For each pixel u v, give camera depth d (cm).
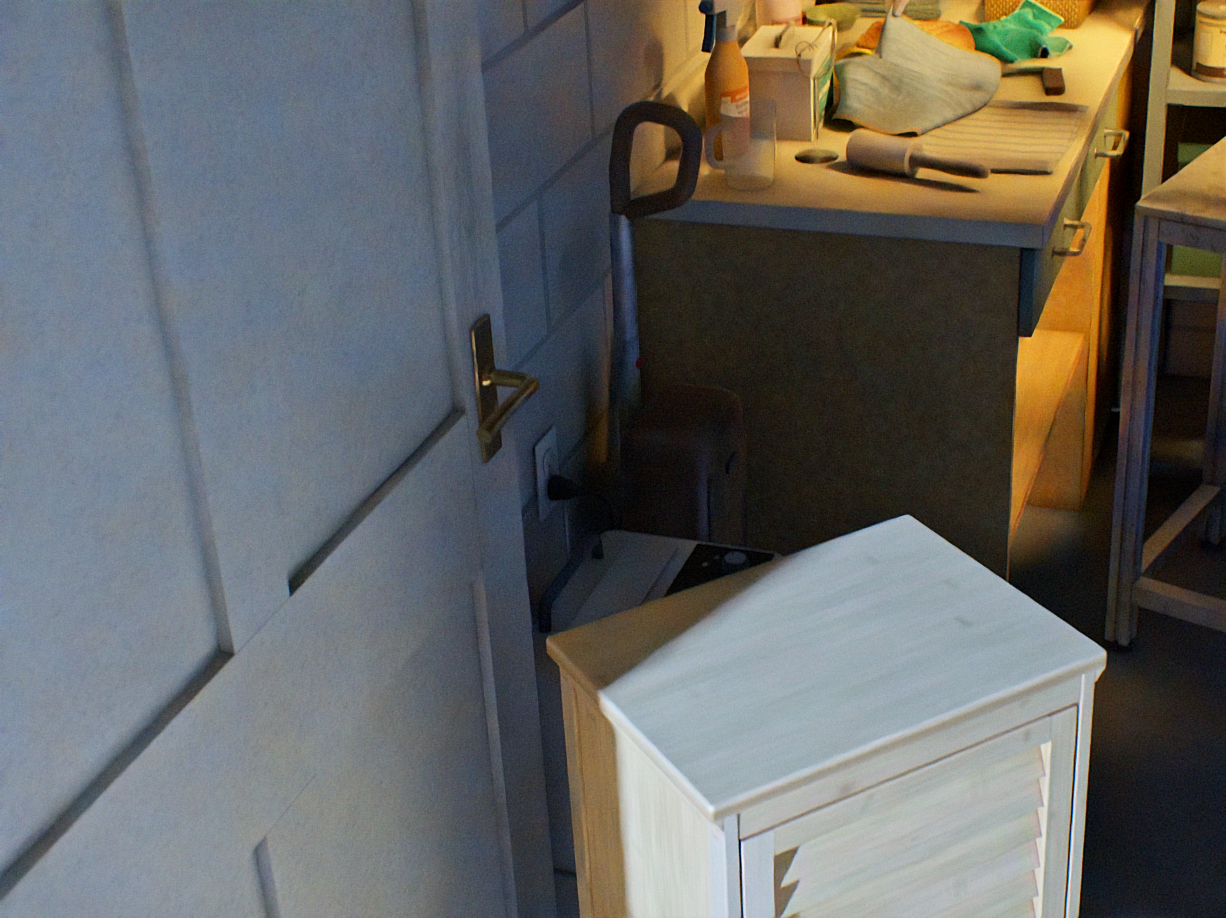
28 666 129.8
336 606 168.2
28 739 130.8
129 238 135.3
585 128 258.9
